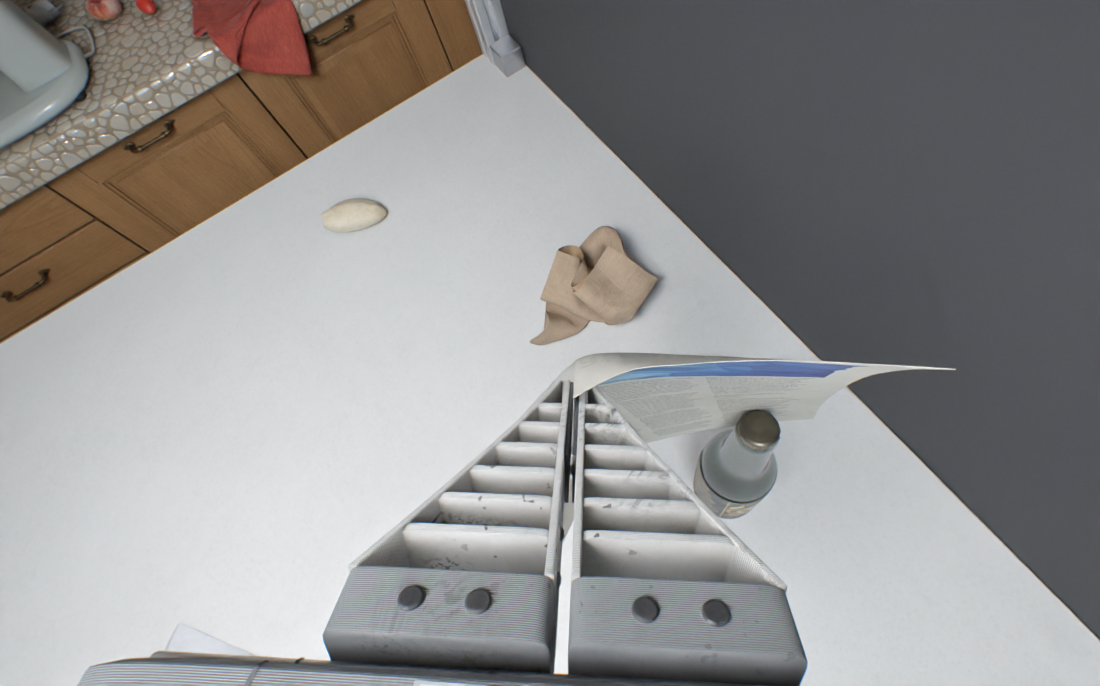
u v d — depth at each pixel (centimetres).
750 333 60.5
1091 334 30.0
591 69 65.7
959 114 29.3
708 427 39.5
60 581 63.1
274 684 7.8
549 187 74.1
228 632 57.2
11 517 67.8
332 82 127.4
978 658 45.3
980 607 46.7
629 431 13.6
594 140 76.2
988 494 46.2
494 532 10.5
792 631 8.7
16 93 104.8
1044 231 28.9
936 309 39.1
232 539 61.4
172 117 114.7
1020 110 26.5
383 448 62.7
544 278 68.3
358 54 125.9
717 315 62.1
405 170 80.3
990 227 31.6
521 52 82.5
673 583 9.4
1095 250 27.3
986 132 28.6
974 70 27.3
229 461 65.6
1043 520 42.1
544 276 68.4
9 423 74.1
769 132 43.8
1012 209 29.8
